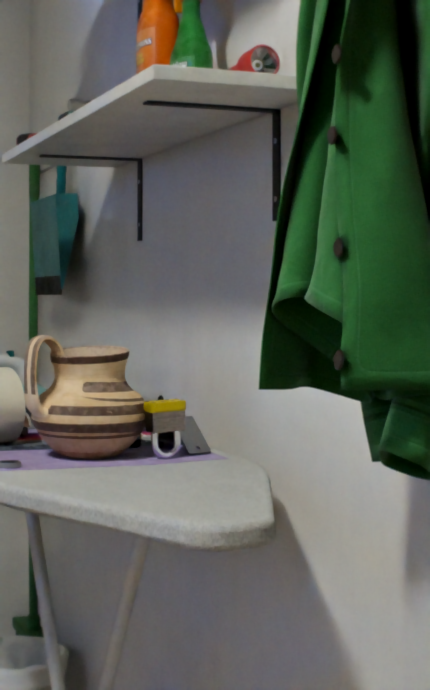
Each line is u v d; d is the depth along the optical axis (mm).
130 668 2206
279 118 1530
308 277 1070
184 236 1887
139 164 2095
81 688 2561
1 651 2629
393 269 992
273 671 1577
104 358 1547
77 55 2512
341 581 1387
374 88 1023
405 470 1092
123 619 1603
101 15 2331
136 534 1190
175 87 1371
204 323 1807
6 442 1725
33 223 2611
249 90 1391
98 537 2402
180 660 1935
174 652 1963
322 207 1046
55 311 2723
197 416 1842
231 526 1130
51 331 2764
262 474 1441
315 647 1454
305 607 1481
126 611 1594
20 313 2982
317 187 1080
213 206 1765
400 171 1007
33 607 2830
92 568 2451
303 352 1142
